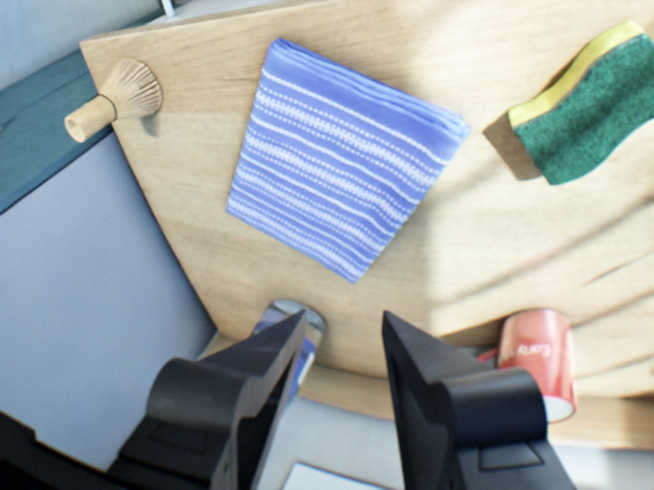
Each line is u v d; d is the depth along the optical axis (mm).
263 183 361
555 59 206
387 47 268
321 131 307
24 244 364
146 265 501
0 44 953
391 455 293
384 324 104
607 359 217
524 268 253
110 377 395
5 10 979
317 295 398
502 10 218
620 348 208
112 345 416
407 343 81
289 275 409
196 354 536
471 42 235
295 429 372
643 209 184
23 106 700
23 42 1014
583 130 184
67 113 586
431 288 311
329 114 297
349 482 272
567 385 173
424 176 261
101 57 444
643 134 178
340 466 300
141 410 414
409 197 273
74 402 340
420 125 249
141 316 469
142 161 474
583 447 195
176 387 59
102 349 402
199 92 378
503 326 267
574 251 223
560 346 206
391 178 284
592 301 220
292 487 284
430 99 262
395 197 285
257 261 429
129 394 409
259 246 416
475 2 226
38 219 387
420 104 249
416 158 264
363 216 312
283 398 84
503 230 256
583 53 190
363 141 287
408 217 301
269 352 83
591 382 231
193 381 61
